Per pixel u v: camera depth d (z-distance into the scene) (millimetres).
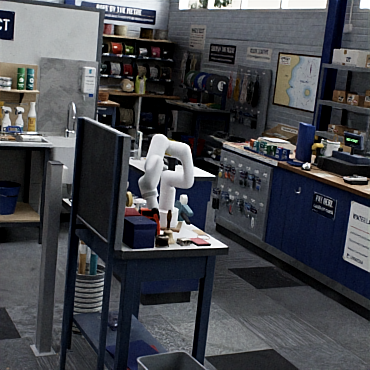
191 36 12552
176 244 3344
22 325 4419
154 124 13097
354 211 5237
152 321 4697
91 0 12730
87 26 6612
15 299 4830
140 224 3180
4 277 5233
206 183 4953
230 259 6275
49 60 6512
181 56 12930
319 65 9173
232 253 6467
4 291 4956
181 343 4398
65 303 3749
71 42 6580
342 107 8060
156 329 4573
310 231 5730
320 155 6244
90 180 3468
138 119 12689
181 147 3399
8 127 6186
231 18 11273
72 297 4092
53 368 3896
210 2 12039
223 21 11510
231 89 10762
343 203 5355
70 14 6518
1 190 6056
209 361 4186
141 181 3276
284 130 9878
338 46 8816
